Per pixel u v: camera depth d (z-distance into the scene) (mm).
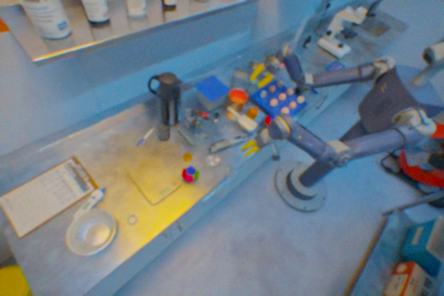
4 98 798
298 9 1869
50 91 895
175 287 1593
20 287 1170
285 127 775
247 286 1672
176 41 1177
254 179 2188
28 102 865
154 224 962
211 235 1830
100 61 957
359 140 974
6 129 877
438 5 2496
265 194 2119
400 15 2770
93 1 665
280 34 1899
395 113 1124
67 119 1039
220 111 1395
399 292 1510
